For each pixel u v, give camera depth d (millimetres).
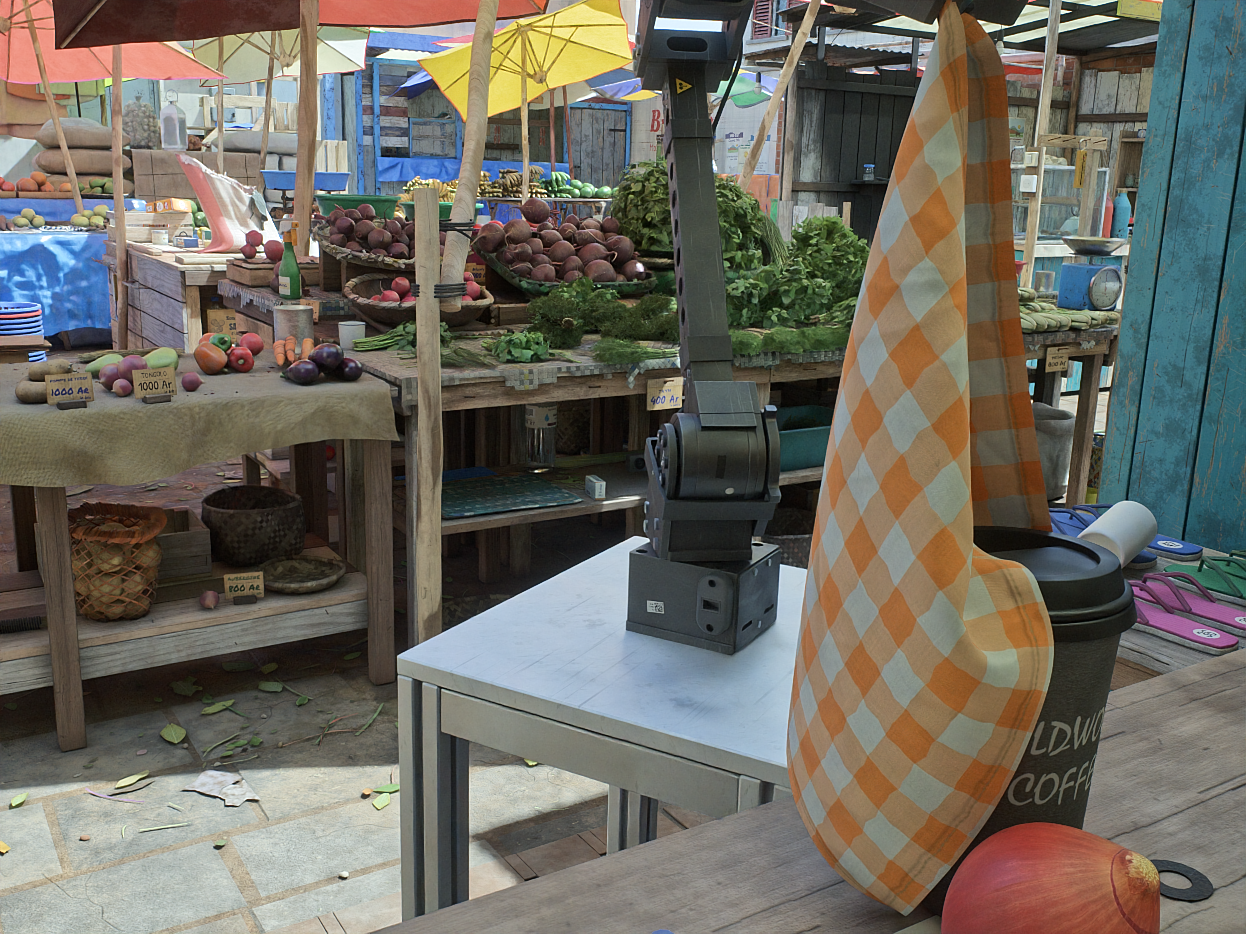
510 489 3161
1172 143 2125
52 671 2454
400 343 3069
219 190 5802
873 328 458
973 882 430
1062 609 450
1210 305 2097
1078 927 404
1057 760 469
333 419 2581
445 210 4337
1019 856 424
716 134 13513
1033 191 6315
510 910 501
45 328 7361
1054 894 410
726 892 518
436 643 926
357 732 2590
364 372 2855
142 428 2381
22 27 7742
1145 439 2232
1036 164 6291
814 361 3317
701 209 969
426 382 2607
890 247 454
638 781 813
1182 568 1897
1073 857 418
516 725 858
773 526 3800
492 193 12222
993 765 447
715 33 1016
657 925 494
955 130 449
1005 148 473
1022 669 437
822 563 490
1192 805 603
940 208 444
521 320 3491
